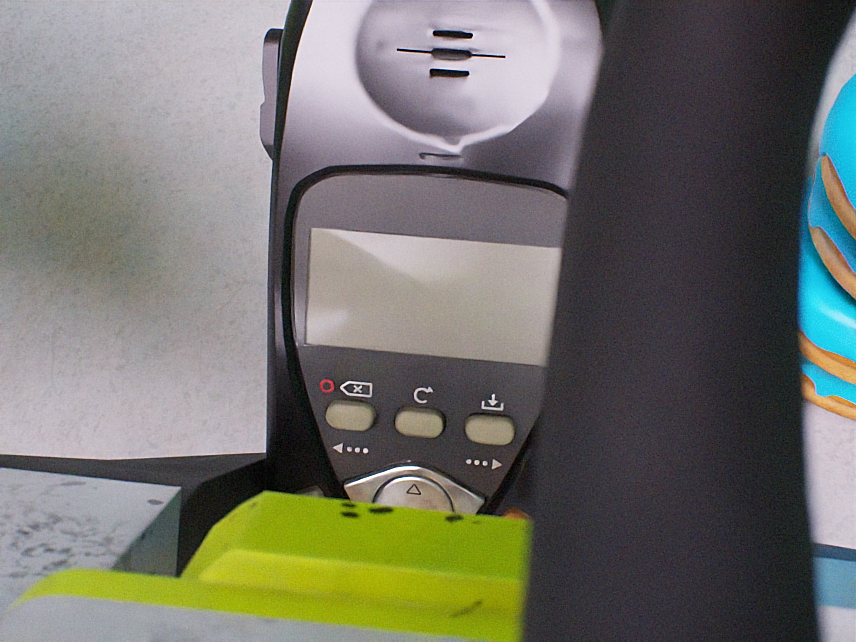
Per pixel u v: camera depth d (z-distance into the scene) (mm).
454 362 108
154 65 393
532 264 105
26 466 84
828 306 247
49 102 388
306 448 112
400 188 104
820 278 252
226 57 392
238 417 315
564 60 97
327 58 99
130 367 327
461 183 103
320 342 110
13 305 343
